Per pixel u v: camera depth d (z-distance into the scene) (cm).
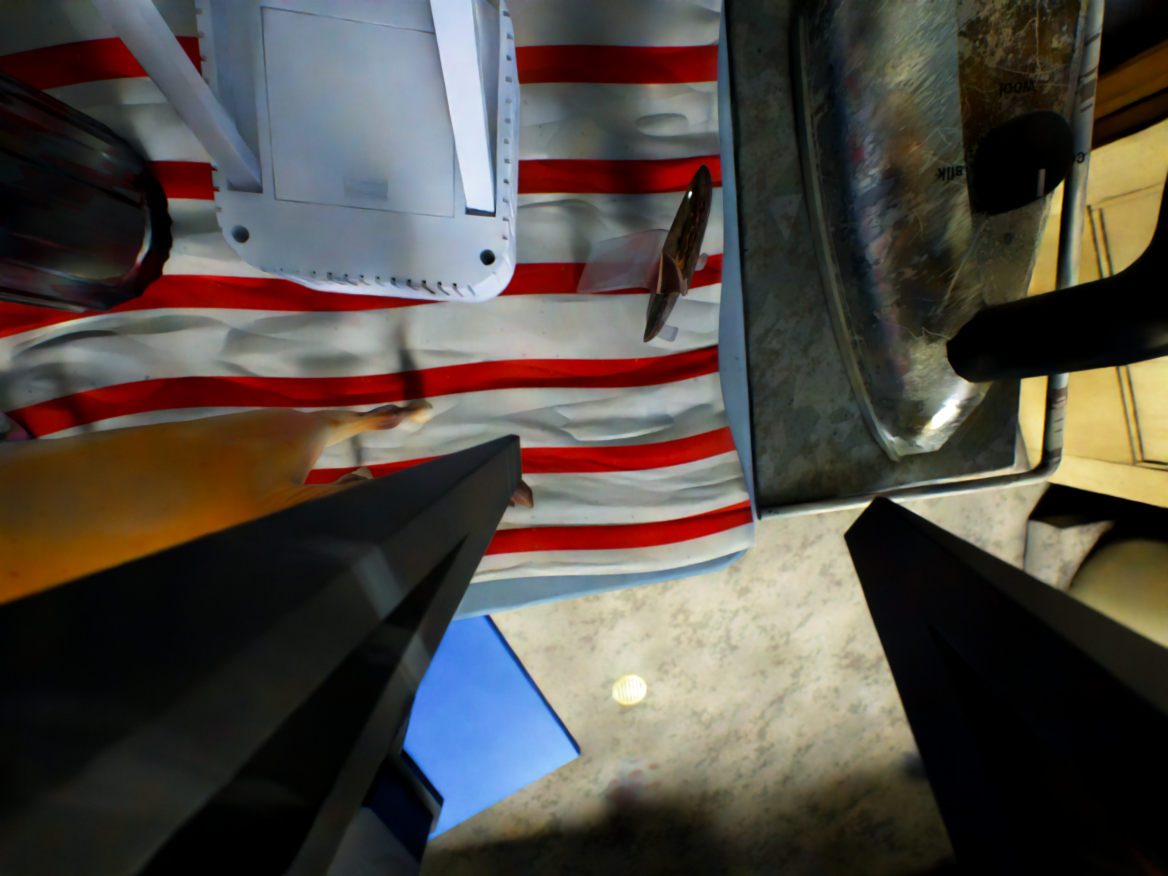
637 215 18.6
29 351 17.2
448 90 11.4
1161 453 93.9
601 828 132.1
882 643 5.4
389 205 14.6
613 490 20.9
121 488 7.3
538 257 18.5
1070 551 120.1
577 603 116.7
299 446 9.6
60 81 15.6
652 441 20.6
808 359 22.1
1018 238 16.2
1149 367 89.1
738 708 129.0
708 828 136.6
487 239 15.2
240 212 14.2
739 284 19.9
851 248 19.1
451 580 5.2
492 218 15.1
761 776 134.9
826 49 17.5
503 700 43.1
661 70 17.6
